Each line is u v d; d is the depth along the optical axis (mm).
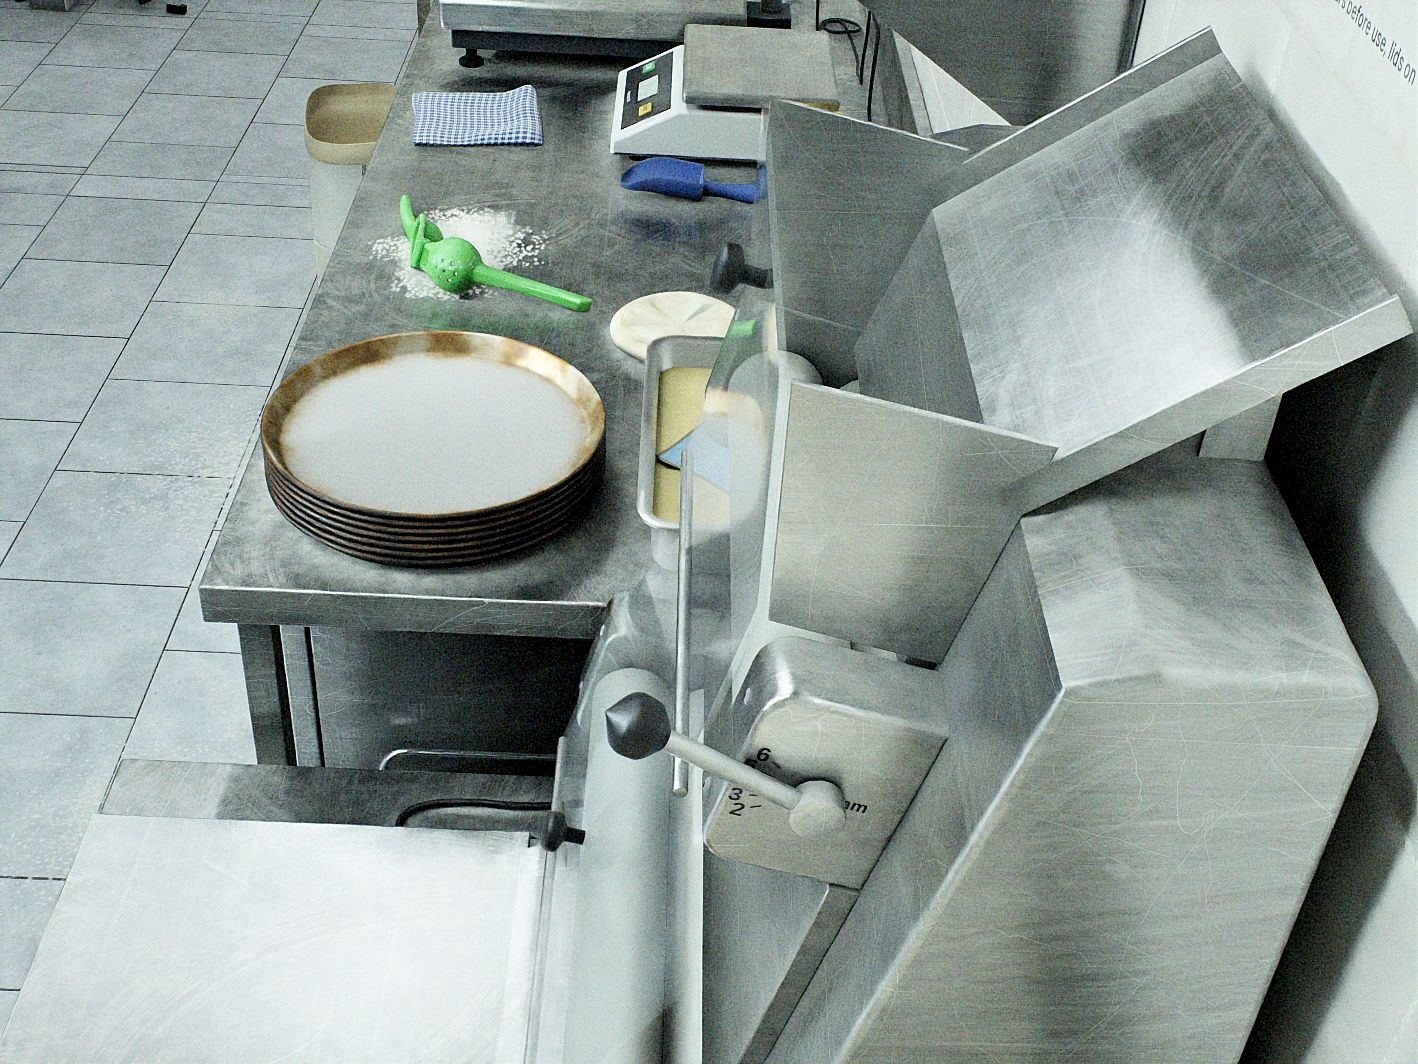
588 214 2002
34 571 2816
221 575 1409
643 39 2313
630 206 2026
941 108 1958
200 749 2496
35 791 2410
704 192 2032
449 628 1420
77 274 3654
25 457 3083
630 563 1452
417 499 1429
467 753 1783
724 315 1785
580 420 1543
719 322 1762
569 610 1407
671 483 1493
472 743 1811
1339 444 767
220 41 4810
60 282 3621
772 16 2423
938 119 1975
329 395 1555
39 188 3984
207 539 2913
